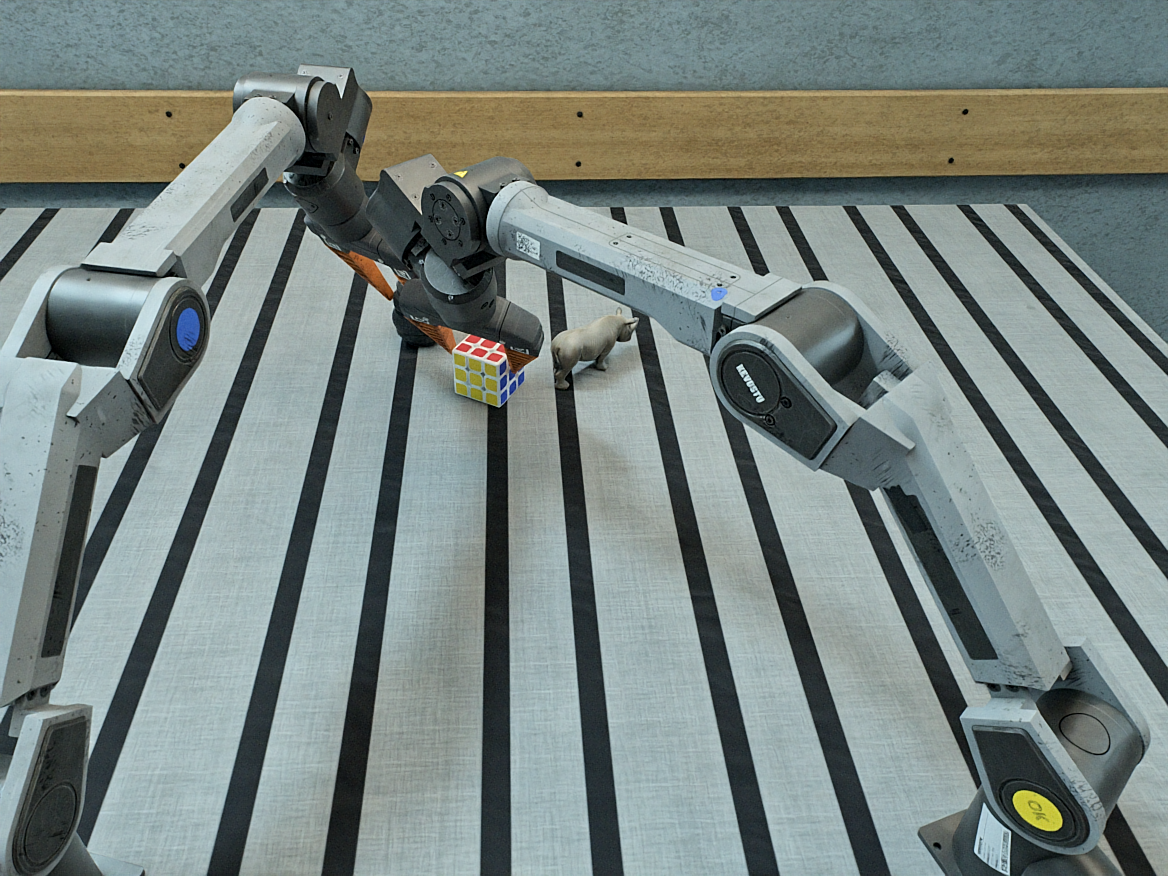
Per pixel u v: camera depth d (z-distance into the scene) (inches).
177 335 22.07
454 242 26.69
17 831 18.70
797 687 28.56
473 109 56.09
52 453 19.77
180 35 52.98
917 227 53.15
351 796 25.45
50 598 19.82
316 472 35.67
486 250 26.97
